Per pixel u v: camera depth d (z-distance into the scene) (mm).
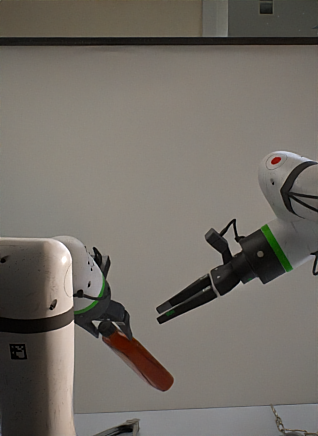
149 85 2535
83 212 2564
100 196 2563
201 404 2678
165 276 2614
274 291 2655
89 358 2623
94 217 2569
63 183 2547
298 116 2592
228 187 2598
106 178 2558
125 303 2612
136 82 2530
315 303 2673
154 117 2549
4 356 1273
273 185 1897
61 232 2565
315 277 2663
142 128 2549
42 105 2511
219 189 2596
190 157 2575
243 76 2560
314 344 2690
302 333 2682
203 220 2604
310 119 2597
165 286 2618
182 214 2595
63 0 3363
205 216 2603
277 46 2558
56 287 1255
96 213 2568
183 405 2673
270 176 1906
